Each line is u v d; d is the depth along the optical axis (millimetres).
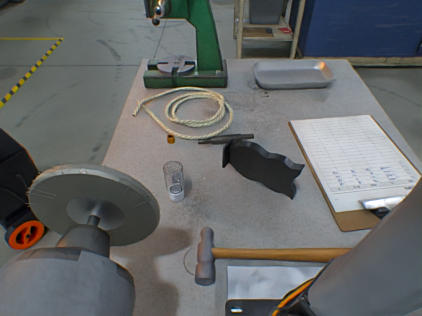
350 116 751
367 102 806
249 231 512
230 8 4003
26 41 3183
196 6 725
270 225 521
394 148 664
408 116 2226
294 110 775
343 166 622
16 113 2224
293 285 431
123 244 395
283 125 728
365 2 2392
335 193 569
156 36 3292
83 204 331
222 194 571
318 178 598
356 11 2440
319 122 732
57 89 2475
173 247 489
